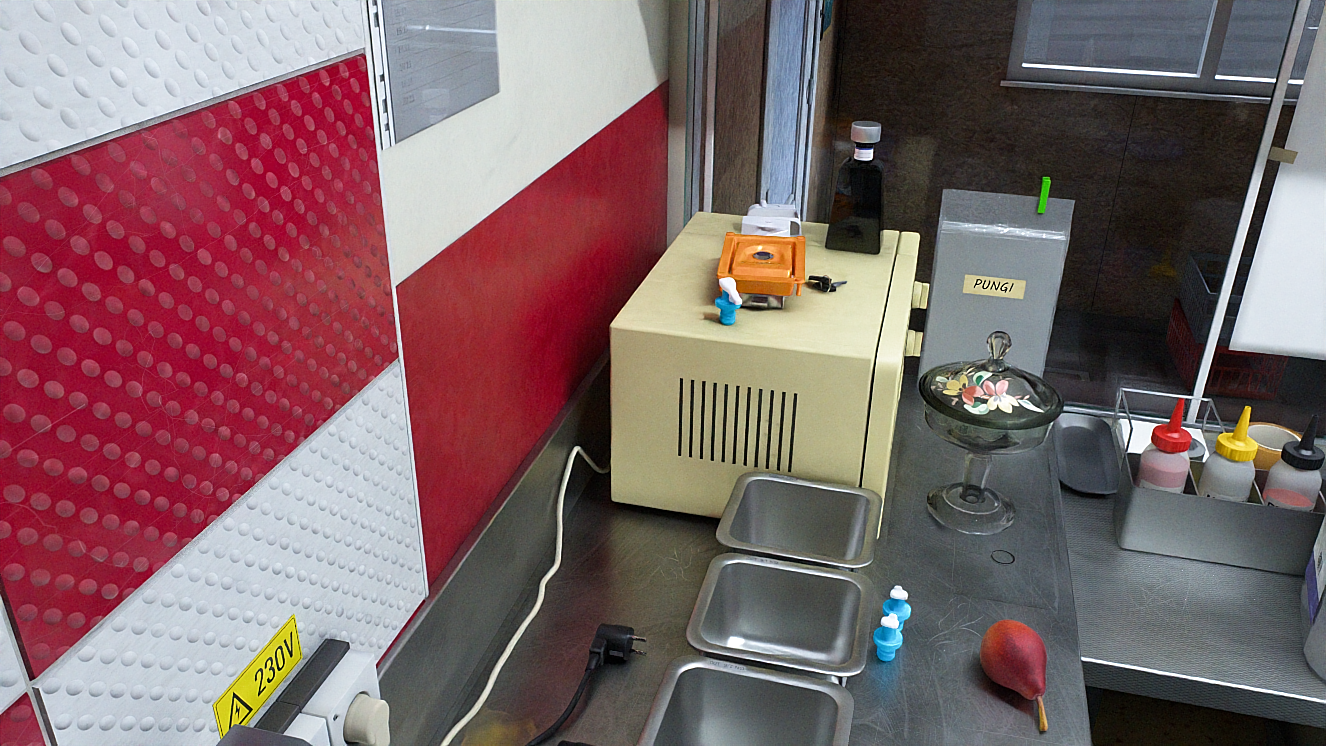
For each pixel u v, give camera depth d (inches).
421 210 36.02
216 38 24.39
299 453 30.04
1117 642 49.47
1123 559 55.22
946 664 45.40
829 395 49.24
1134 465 57.54
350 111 30.30
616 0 53.67
